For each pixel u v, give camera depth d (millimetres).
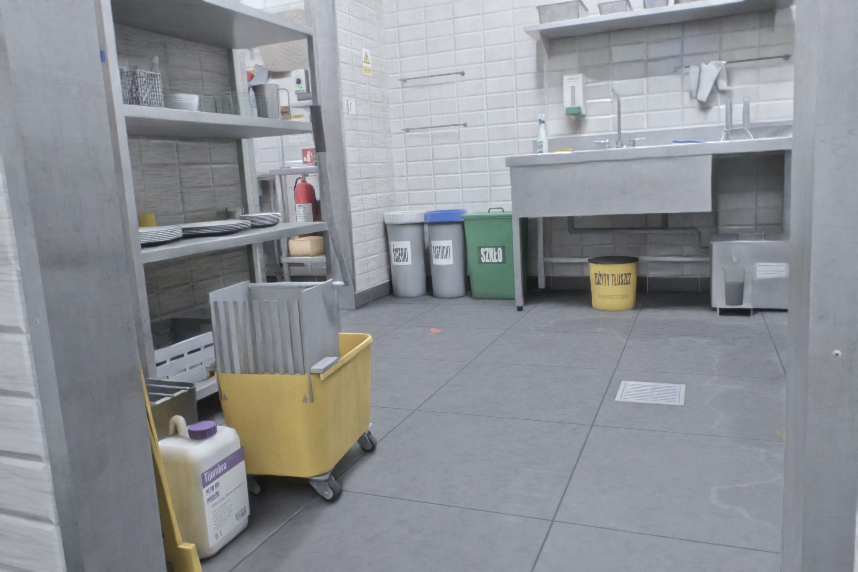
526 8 4155
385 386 2573
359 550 1442
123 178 1911
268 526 1566
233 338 1707
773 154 3777
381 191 4505
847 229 558
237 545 1491
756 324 3192
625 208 3468
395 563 1385
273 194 5003
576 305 3879
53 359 953
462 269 4354
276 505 1667
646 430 2000
